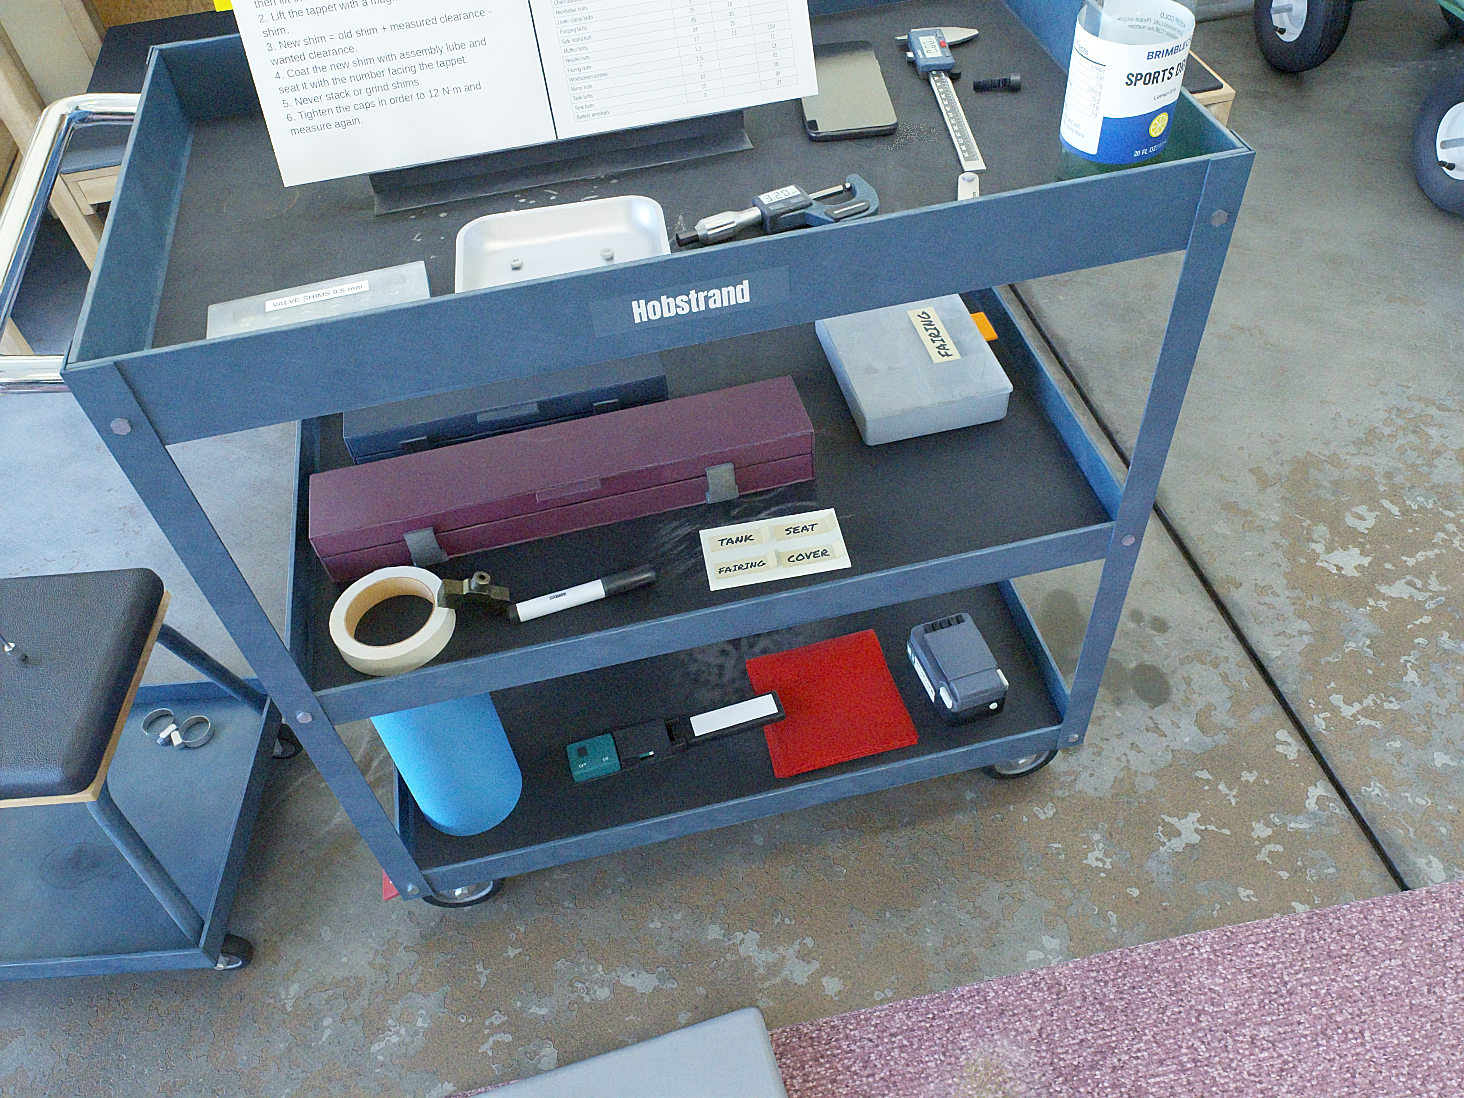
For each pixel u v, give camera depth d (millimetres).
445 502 1045
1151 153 774
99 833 1345
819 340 1267
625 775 1295
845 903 1321
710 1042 1194
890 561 1049
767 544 1072
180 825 1345
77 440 1960
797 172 887
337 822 1436
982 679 1275
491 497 1045
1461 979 1213
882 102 931
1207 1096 1155
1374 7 2673
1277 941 1253
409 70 865
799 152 906
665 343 761
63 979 1325
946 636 1316
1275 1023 1197
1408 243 2070
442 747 1130
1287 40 2453
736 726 1306
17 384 715
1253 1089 1156
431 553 1063
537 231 841
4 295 766
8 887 1307
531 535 1089
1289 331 1932
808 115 926
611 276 715
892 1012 1231
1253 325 1948
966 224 744
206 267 855
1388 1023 1189
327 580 1081
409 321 707
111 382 691
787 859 1361
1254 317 1962
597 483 1052
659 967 1286
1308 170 2246
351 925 1344
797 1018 1239
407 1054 1242
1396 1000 1204
